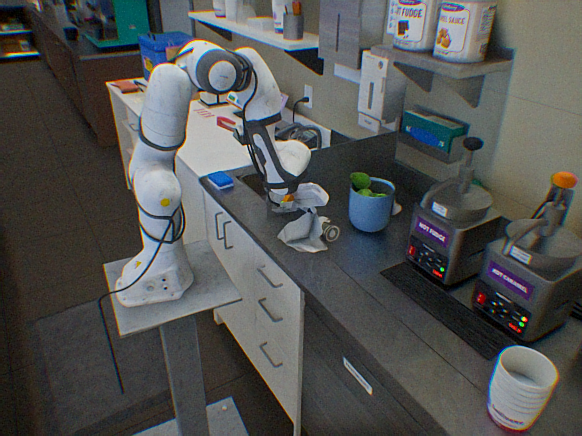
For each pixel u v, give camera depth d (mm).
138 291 1285
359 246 1602
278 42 2102
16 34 7899
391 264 1513
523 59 1403
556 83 1338
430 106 1765
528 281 1145
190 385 1561
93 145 4727
